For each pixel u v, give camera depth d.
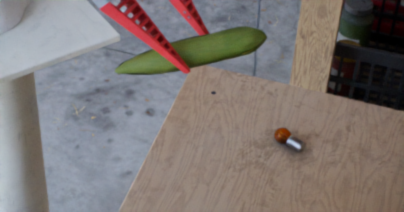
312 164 1.165
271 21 2.911
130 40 2.803
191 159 1.164
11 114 1.438
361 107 1.257
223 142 1.191
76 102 2.565
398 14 2.453
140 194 1.113
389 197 1.123
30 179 1.566
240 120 1.227
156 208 1.096
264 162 1.165
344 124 1.228
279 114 1.239
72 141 2.439
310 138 1.203
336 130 1.218
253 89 1.279
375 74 2.240
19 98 1.432
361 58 2.007
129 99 2.584
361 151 1.187
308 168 1.159
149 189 1.120
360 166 1.165
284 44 2.817
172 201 1.106
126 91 2.611
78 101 2.569
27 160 1.531
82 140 2.444
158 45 0.927
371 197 1.122
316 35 1.880
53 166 2.362
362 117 1.241
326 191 1.128
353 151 1.186
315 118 1.235
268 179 1.141
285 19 2.924
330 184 1.138
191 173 1.144
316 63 1.929
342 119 1.236
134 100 2.581
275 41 2.827
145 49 2.770
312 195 1.122
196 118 1.226
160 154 1.169
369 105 1.261
